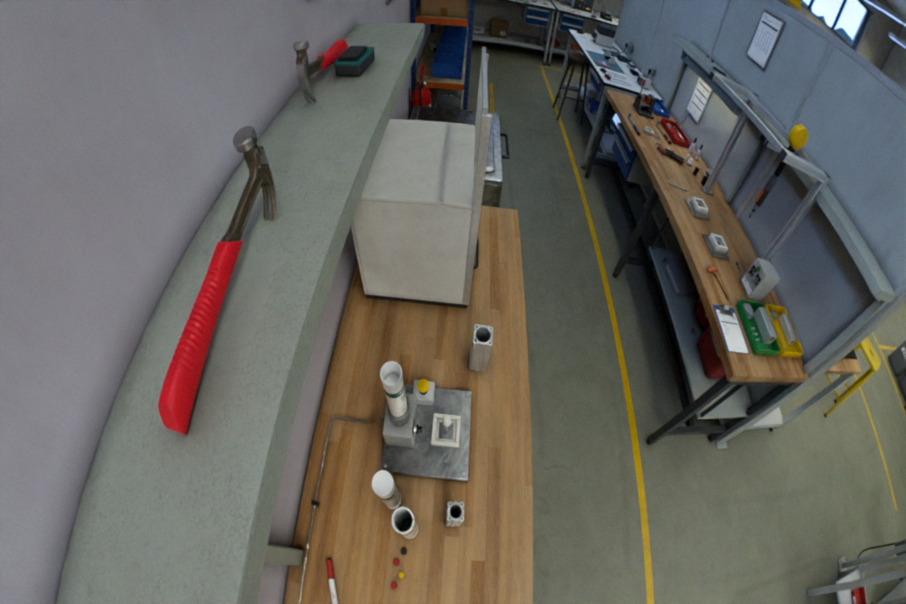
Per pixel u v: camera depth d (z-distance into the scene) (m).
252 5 0.479
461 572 0.842
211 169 0.473
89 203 0.250
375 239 1.086
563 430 1.969
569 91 4.650
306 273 0.416
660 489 1.764
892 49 2.866
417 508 0.933
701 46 2.060
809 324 1.232
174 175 0.389
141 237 0.341
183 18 0.330
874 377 2.181
